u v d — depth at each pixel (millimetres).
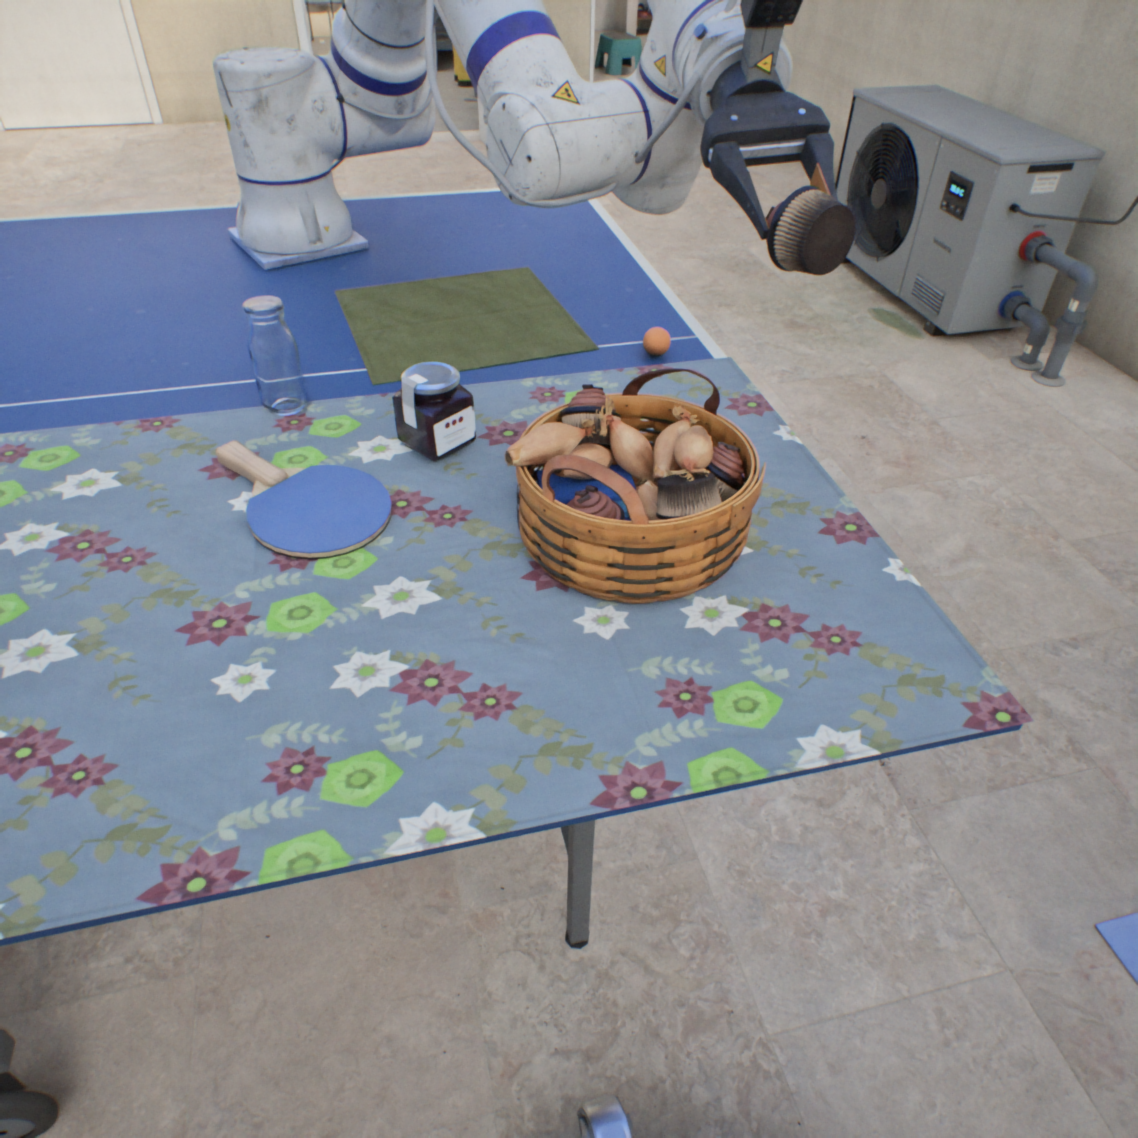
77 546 895
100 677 758
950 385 2774
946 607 1968
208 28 4276
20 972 1308
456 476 1004
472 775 686
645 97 850
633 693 754
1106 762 1643
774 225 669
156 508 947
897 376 2815
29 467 1003
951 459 2441
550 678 766
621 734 720
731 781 686
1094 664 1839
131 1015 1264
